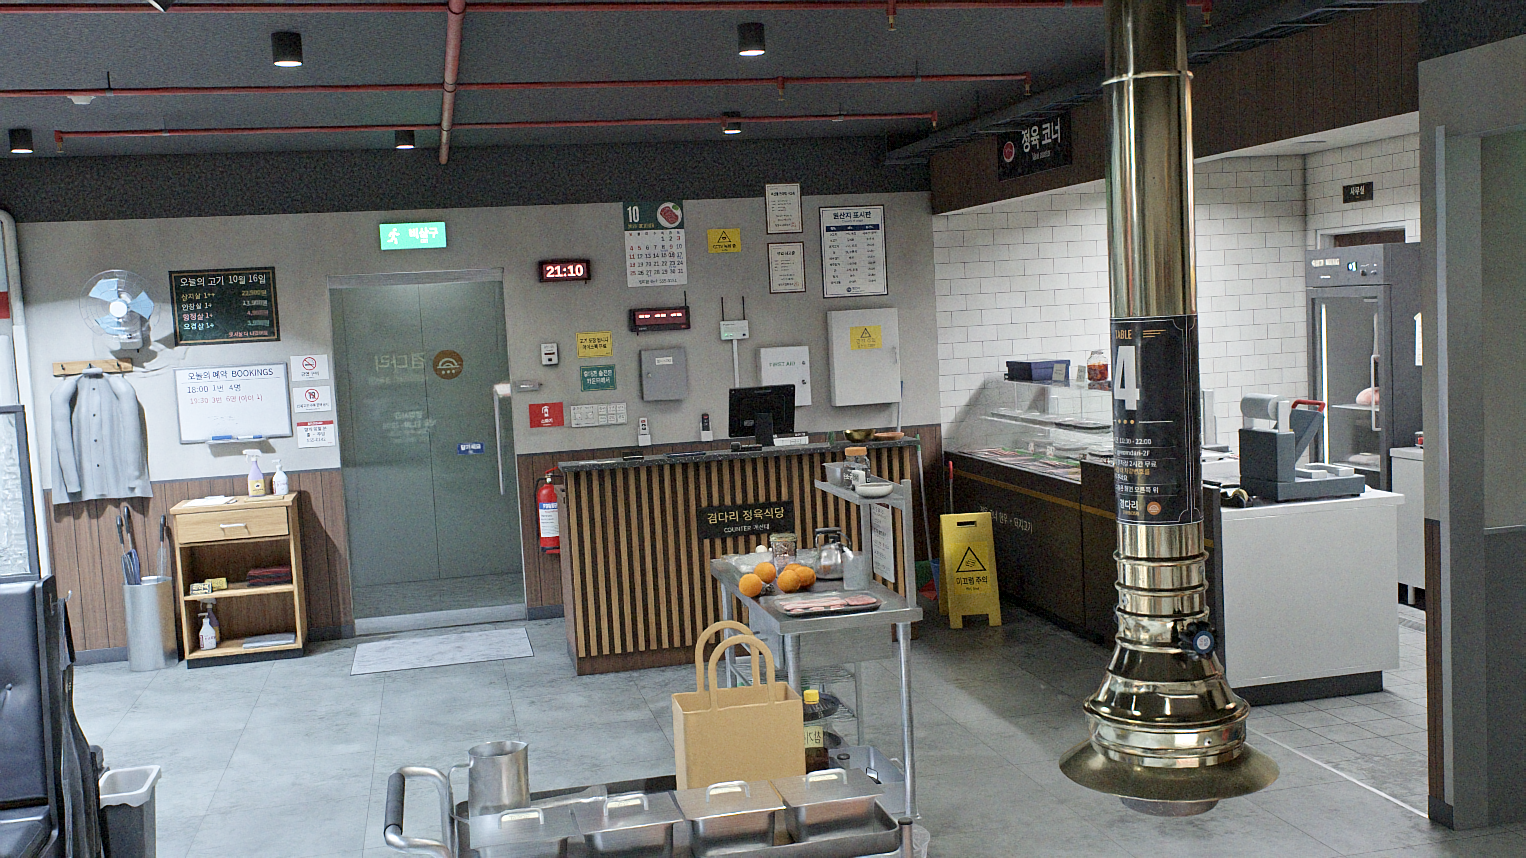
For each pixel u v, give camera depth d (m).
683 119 7.206
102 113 6.524
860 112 7.836
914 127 8.660
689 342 8.822
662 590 7.365
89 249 8.036
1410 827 4.765
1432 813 4.814
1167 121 1.590
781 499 7.489
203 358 8.208
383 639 8.419
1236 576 6.096
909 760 4.496
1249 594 6.116
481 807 2.573
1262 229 9.627
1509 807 4.764
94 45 5.013
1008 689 6.656
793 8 4.564
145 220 8.089
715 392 8.881
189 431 8.209
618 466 7.180
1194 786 1.591
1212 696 1.630
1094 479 7.117
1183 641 1.603
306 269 8.297
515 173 8.519
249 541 8.298
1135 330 1.618
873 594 4.587
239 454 8.288
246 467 8.302
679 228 8.755
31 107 6.263
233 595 7.941
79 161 7.992
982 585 7.957
